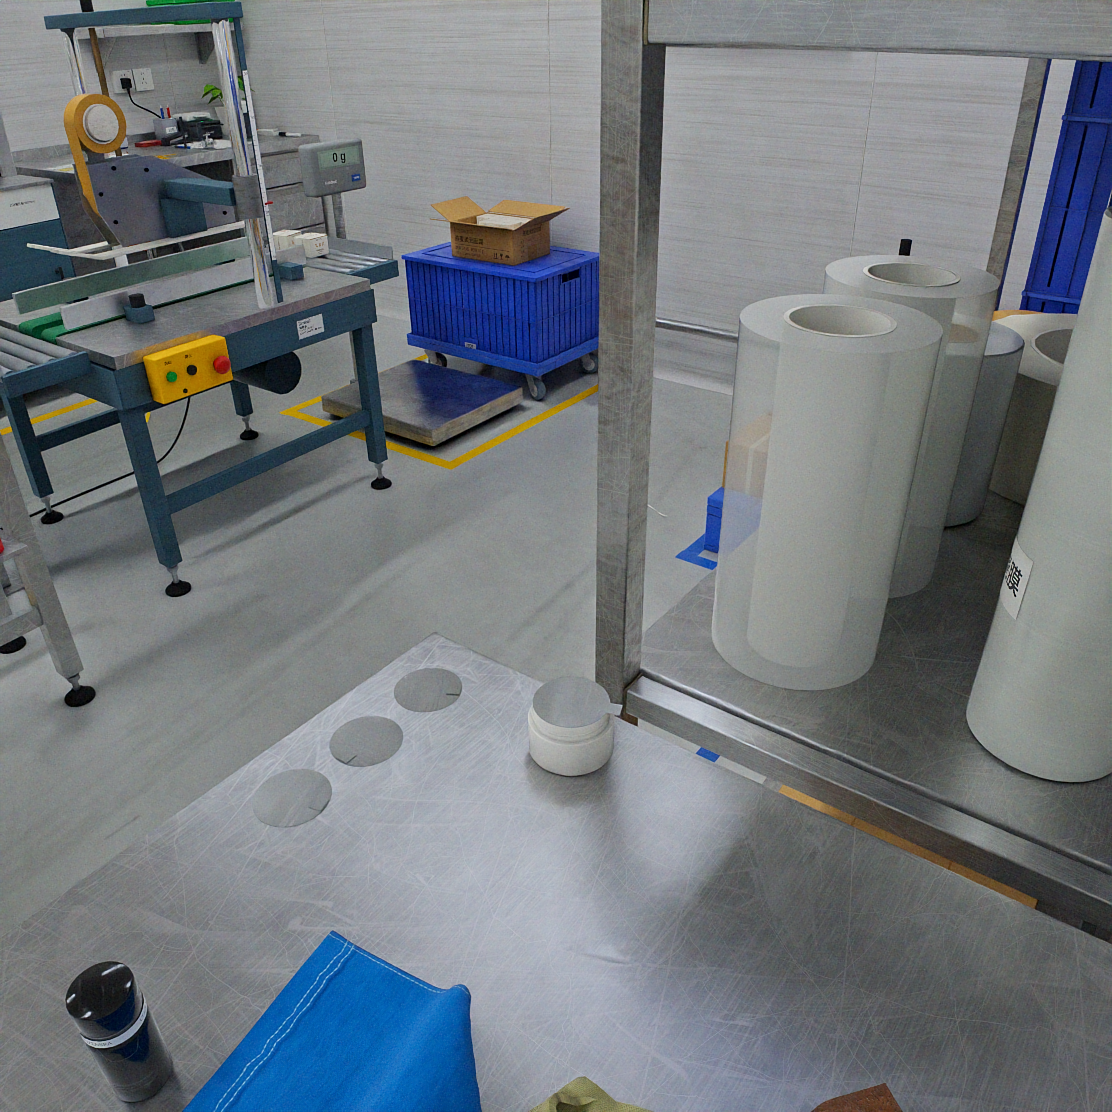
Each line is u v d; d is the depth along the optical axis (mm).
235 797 583
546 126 3200
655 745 620
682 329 3136
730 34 495
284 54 3806
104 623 2054
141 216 2088
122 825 1535
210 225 2238
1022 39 414
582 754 586
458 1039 421
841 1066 426
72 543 2371
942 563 944
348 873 531
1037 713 655
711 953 481
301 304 2169
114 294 2009
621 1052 435
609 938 491
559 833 555
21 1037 442
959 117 2412
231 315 2063
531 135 3253
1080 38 400
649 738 626
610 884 522
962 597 889
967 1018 445
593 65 2990
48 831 1524
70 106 1917
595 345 3297
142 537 2392
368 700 665
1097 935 1314
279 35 3776
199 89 3980
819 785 696
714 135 2849
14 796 1594
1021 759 678
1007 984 460
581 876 527
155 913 507
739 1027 445
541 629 2010
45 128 3516
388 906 511
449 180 3569
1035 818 645
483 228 3058
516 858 539
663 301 3226
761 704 759
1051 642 626
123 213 2051
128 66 3698
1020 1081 416
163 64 3814
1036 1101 407
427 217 3722
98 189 1987
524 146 3292
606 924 498
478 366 3482
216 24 1795
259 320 2087
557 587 2154
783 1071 425
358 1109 400
